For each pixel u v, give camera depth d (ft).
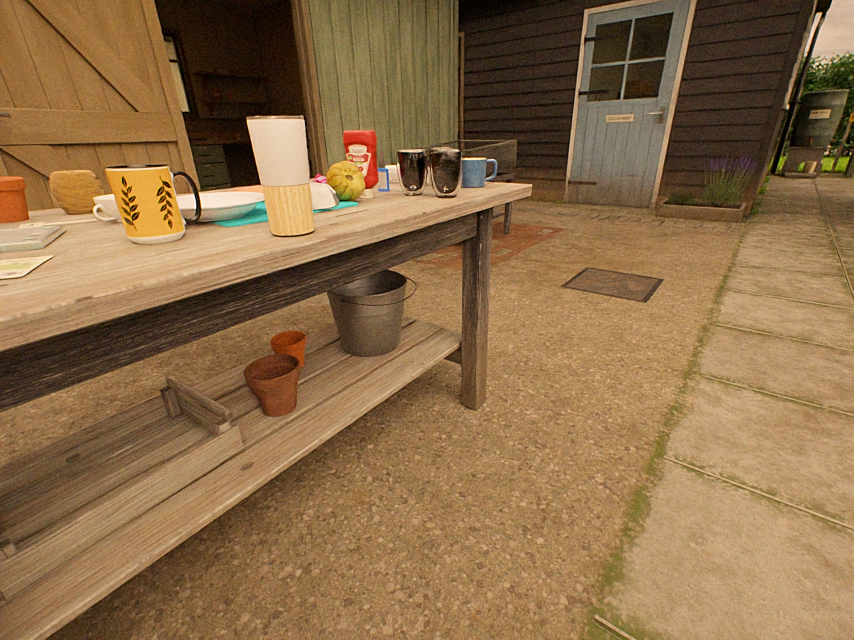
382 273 5.064
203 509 2.851
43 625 2.226
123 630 2.972
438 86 13.913
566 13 16.262
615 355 6.256
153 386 5.781
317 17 10.006
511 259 10.881
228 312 2.338
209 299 2.238
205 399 3.356
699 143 15.157
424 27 12.815
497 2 17.635
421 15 12.609
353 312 4.383
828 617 2.956
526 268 10.179
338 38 10.569
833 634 2.862
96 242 2.396
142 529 2.725
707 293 8.420
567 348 6.483
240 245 2.277
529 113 18.285
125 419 3.487
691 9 14.112
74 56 6.488
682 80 14.877
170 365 6.292
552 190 18.776
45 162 6.308
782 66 13.318
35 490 3.017
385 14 11.487
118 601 3.153
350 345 4.662
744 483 4.018
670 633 2.866
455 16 13.706
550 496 3.910
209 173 16.861
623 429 4.743
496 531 3.587
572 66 16.736
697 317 7.405
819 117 23.029
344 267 2.940
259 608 3.068
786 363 5.966
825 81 33.729
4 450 4.696
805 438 4.568
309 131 10.797
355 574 3.274
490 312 7.810
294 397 3.780
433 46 13.309
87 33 6.543
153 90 7.537
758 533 3.538
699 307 7.799
